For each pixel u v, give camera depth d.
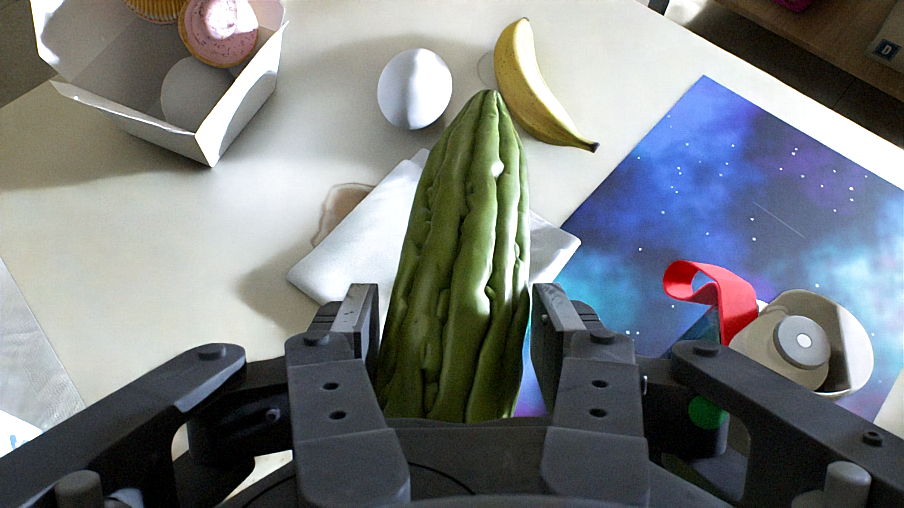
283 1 0.662
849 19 1.462
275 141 0.573
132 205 0.534
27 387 0.455
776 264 0.528
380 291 0.499
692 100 0.614
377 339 0.167
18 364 0.463
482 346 0.152
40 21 0.493
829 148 0.591
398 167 0.559
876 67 1.389
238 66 0.599
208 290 0.499
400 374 0.148
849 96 1.644
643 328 0.495
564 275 0.516
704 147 0.586
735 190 0.564
